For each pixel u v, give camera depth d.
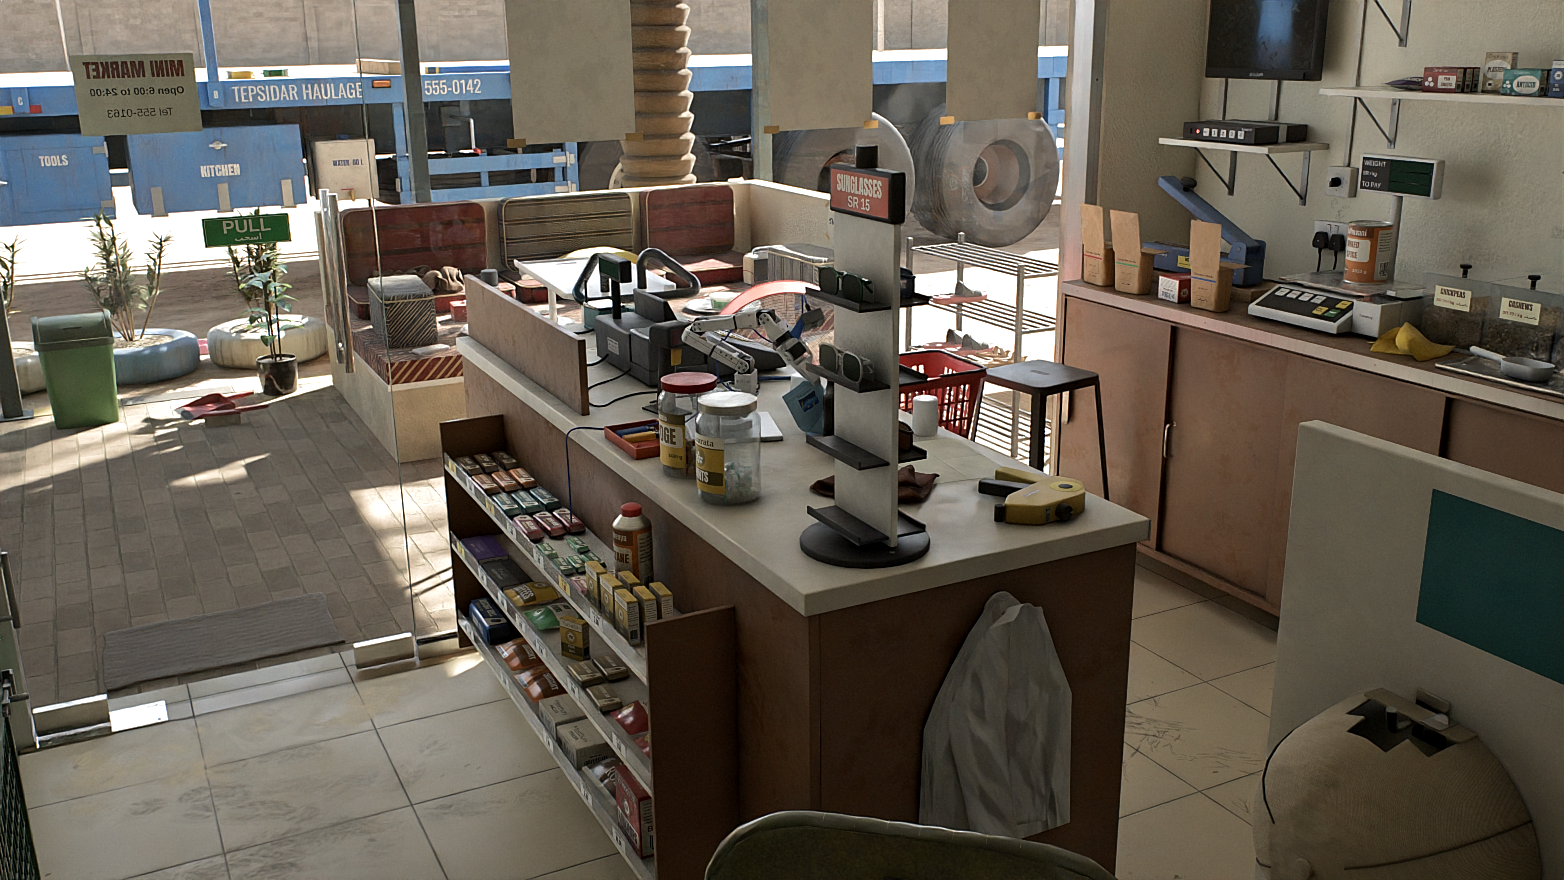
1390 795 0.825
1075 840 2.325
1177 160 4.582
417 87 6.752
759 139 7.657
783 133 9.905
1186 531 4.111
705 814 2.267
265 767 3.293
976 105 4.232
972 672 2.095
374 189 9.042
